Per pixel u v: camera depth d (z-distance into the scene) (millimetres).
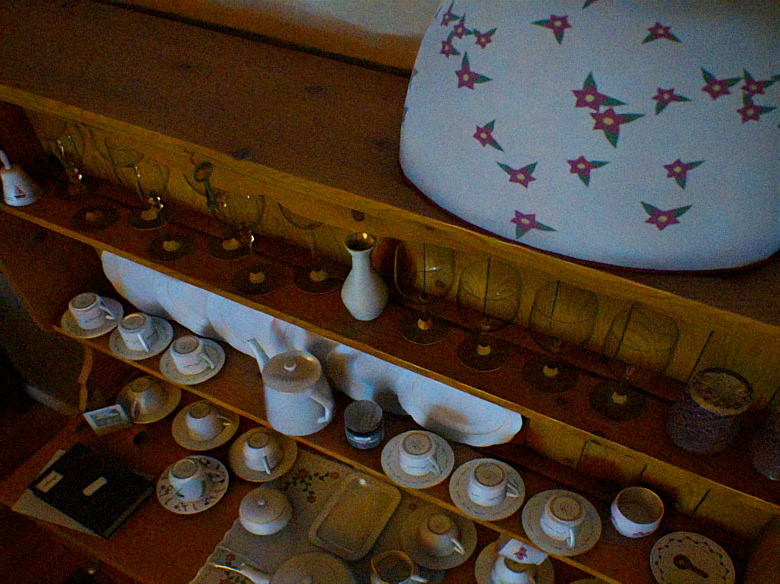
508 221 607
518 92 536
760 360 864
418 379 1223
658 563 1111
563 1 504
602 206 558
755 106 499
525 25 517
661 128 509
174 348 1357
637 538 1150
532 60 521
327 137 748
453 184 622
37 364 2462
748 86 492
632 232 567
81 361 2212
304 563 1358
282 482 1595
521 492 1196
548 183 563
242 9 901
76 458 1610
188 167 831
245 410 1336
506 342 1016
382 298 1008
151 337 1423
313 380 1207
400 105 787
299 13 863
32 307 1436
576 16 500
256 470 1607
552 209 577
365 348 1014
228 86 822
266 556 1480
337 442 1284
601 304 923
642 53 490
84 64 864
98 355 1654
